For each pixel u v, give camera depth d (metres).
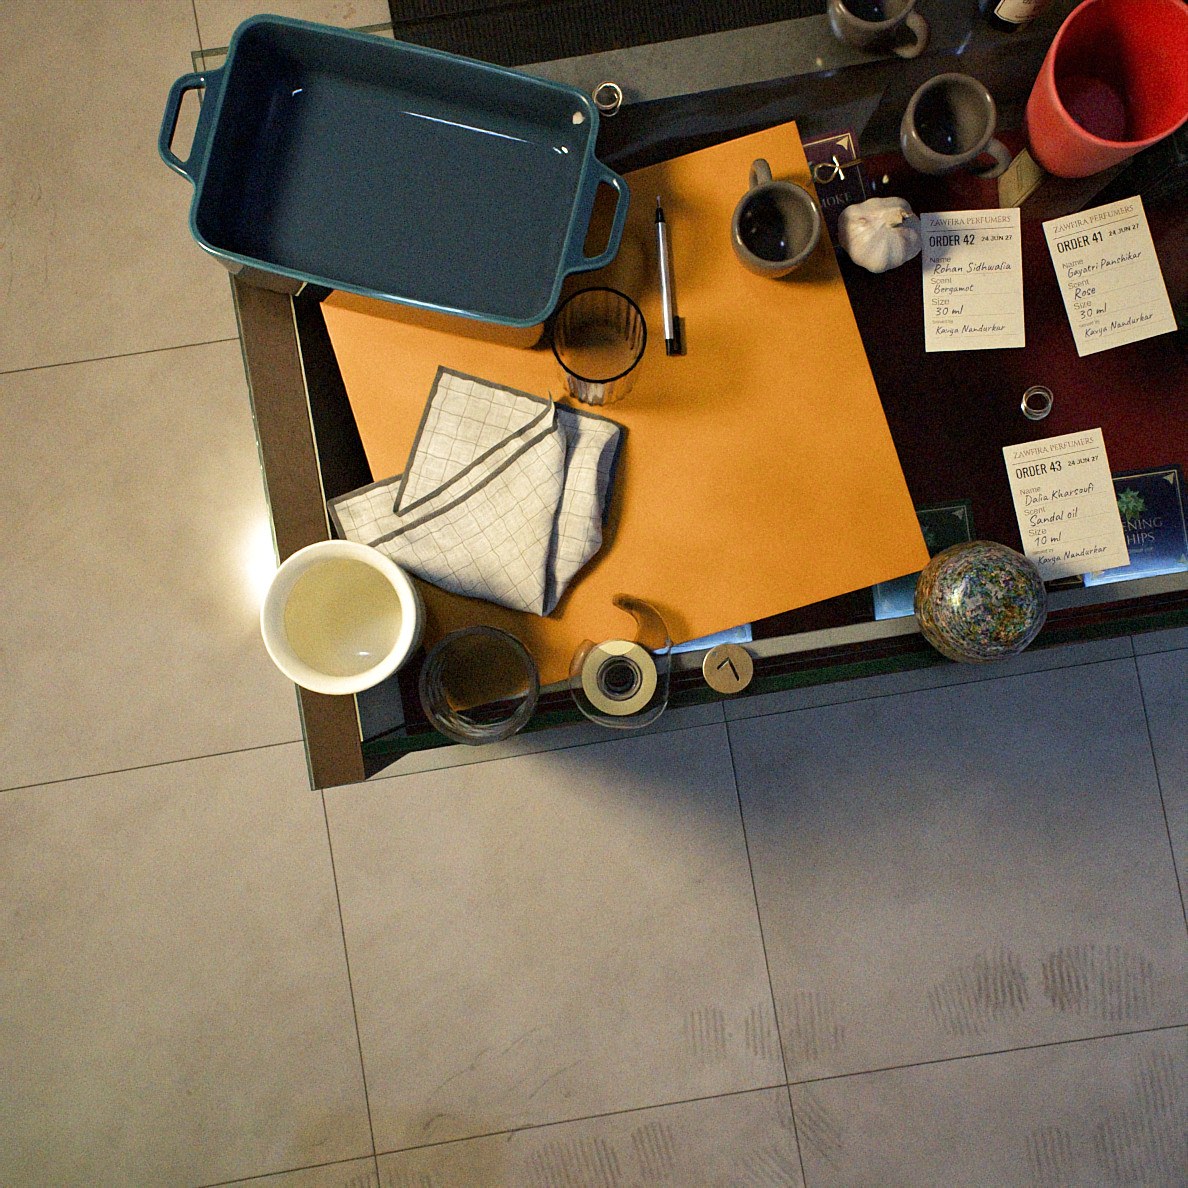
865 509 0.917
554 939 1.772
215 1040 1.768
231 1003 1.769
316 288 0.863
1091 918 1.773
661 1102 1.764
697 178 0.926
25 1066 1.767
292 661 0.804
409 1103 1.764
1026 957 1.771
